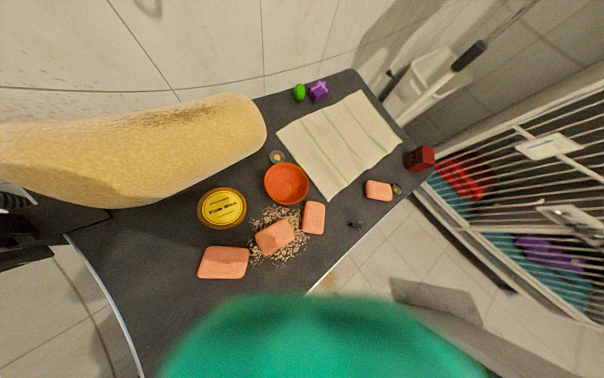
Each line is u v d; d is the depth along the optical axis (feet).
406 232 4.008
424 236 4.116
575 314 3.484
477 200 4.032
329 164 1.445
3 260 0.765
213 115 0.830
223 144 0.880
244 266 0.947
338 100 1.778
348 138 1.630
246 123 0.921
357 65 2.551
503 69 3.617
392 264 3.613
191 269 0.940
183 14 1.094
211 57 1.296
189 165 0.822
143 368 0.815
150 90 1.272
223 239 1.028
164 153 0.741
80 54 1.056
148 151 0.716
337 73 1.900
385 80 3.752
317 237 1.214
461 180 3.820
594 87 2.231
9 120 1.183
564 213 2.753
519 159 3.936
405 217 4.155
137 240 0.924
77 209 0.902
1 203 1.370
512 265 3.560
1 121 1.179
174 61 1.212
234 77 1.495
